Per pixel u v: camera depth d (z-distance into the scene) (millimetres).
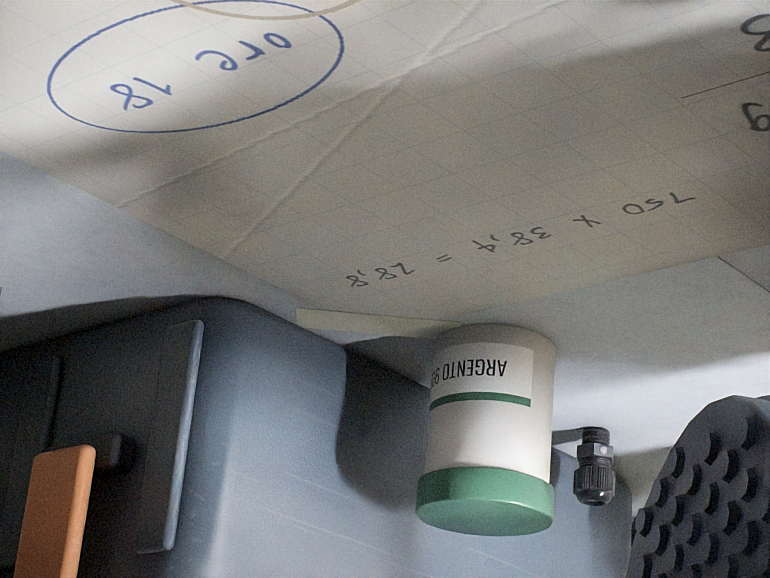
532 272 584
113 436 613
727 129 481
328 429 642
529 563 721
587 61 454
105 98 495
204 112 497
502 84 468
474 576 691
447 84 471
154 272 612
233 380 612
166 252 595
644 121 481
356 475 649
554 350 643
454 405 622
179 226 573
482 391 620
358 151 512
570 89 468
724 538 150
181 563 585
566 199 530
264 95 485
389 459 666
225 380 611
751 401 150
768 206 523
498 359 624
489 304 613
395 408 674
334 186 535
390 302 619
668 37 439
